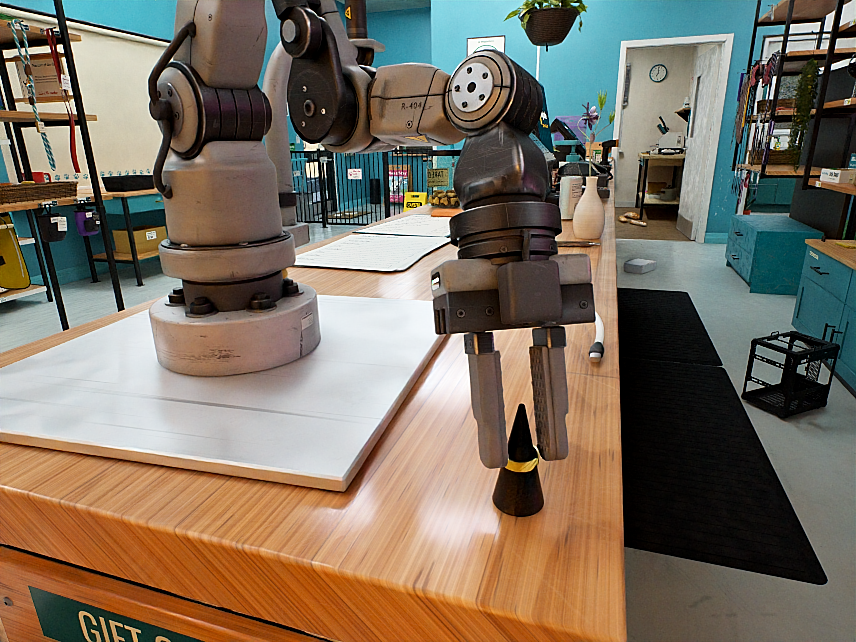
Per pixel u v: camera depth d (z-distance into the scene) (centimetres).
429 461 33.1
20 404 39.0
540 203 25.6
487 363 26.6
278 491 30.5
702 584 142.1
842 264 253.4
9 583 41.3
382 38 975.2
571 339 53.0
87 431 35.1
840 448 202.6
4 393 40.9
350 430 34.7
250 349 43.1
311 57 29.5
